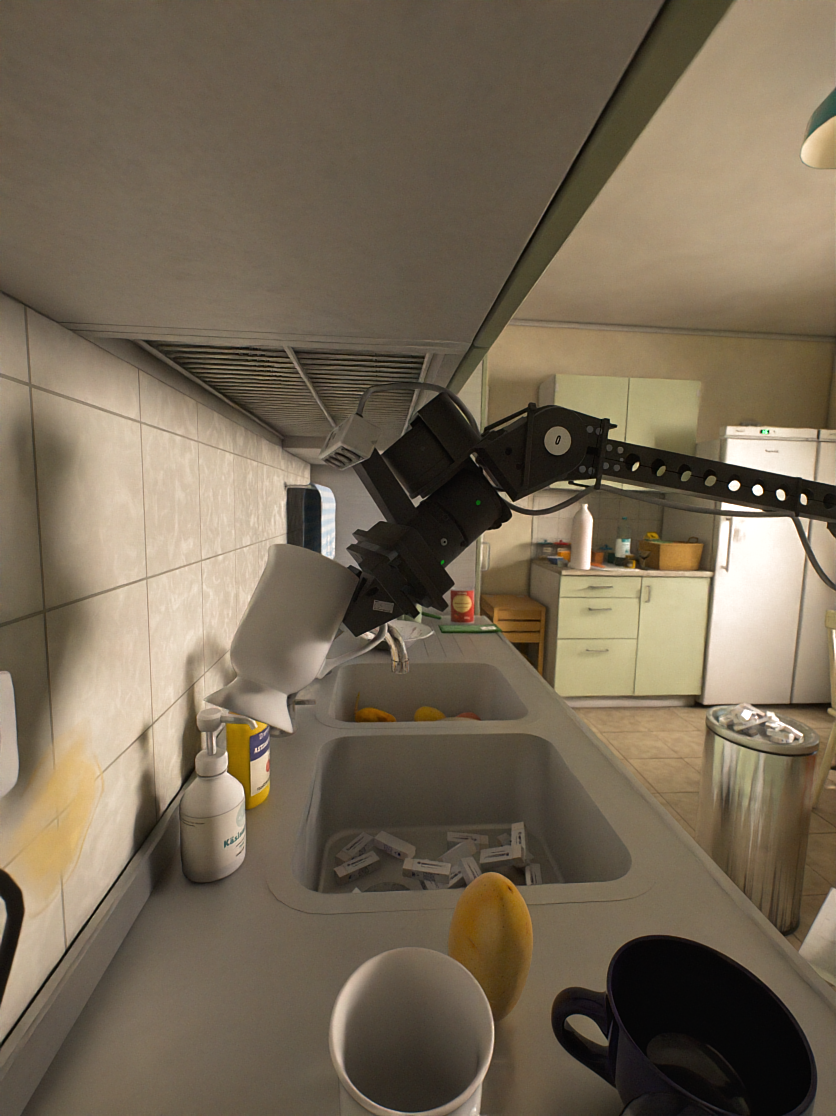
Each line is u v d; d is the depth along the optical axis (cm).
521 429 40.3
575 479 43.3
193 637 61.3
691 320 334.6
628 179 192.7
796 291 287.1
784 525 308.2
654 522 364.9
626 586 306.2
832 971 58.7
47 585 34.2
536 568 347.9
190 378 58.1
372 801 81.9
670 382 321.5
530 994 38.8
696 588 310.2
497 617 318.2
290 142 16.8
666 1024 34.8
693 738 279.7
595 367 349.2
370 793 81.7
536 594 347.1
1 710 24.7
